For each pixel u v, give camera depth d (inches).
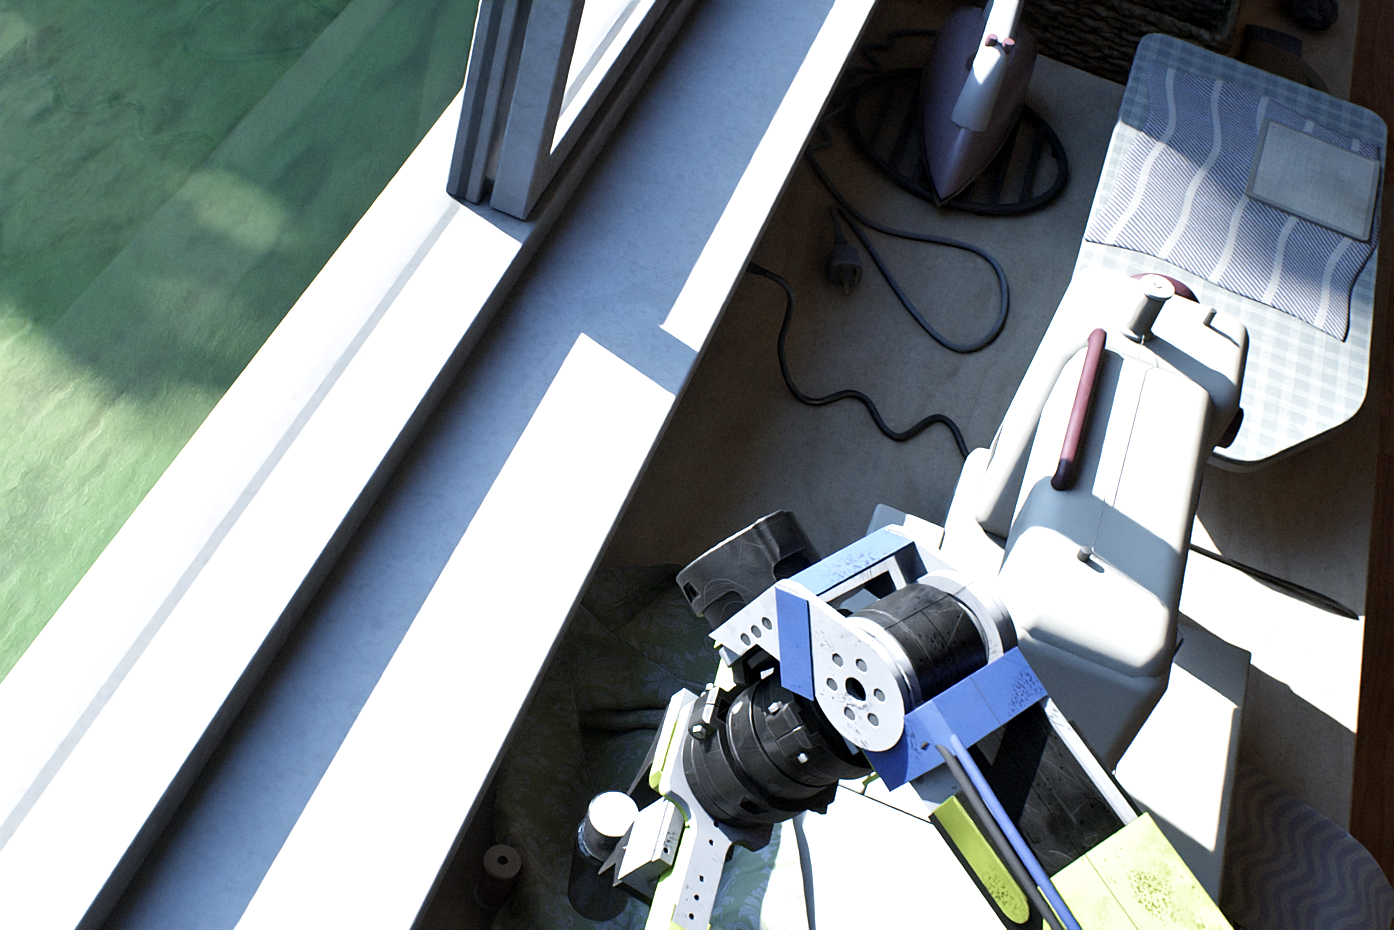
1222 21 98.18
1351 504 70.33
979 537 60.77
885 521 60.36
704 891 35.13
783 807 35.18
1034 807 30.79
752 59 68.23
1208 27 100.14
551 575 49.56
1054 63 87.58
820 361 69.83
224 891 41.44
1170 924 30.30
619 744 54.84
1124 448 52.03
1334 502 70.22
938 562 33.07
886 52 85.31
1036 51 83.21
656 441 53.91
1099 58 96.76
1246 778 58.99
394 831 43.34
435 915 51.02
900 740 31.30
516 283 57.23
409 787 44.23
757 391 68.00
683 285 58.75
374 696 45.79
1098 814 31.14
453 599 48.35
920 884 51.11
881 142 80.35
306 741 44.52
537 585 49.23
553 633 48.25
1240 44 102.81
